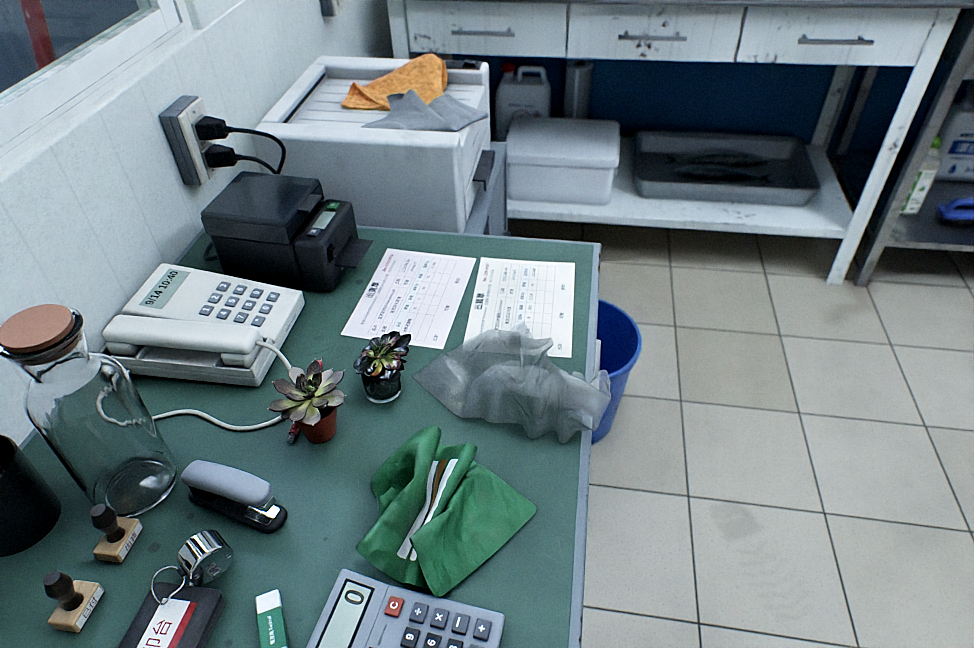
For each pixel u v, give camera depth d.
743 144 2.362
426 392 0.861
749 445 1.697
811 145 2.431
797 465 1.650
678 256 2.292
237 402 0.856
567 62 2.299
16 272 0.798
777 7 1.651
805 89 2.342
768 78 2.336
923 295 2.110
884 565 1.457
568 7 1.742
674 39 1.693
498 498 0.731
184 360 0.868
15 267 0.796
